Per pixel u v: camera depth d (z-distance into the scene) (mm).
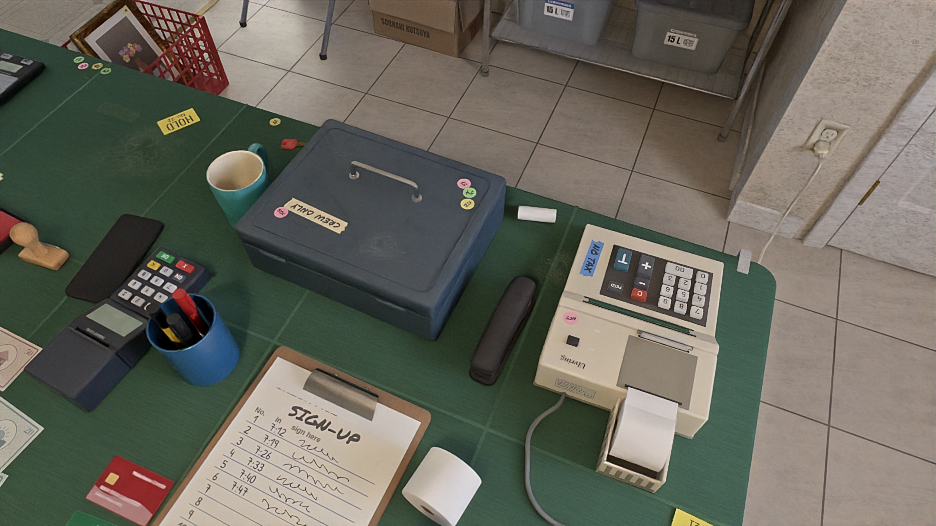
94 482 709
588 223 939
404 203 841
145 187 977
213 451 727
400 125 2141
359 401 754
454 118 2163
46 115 1074
